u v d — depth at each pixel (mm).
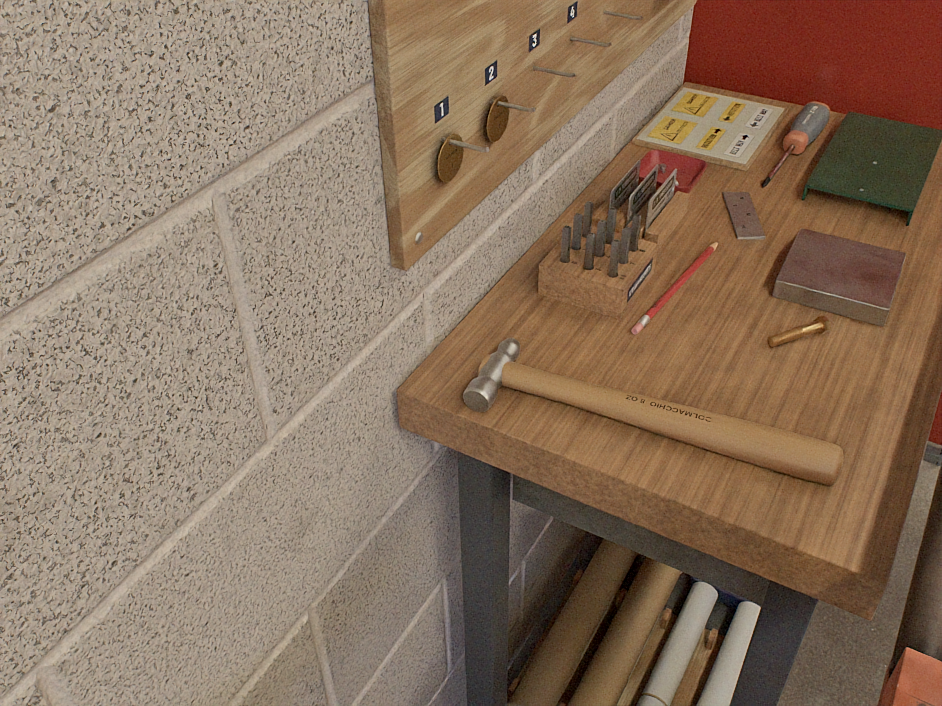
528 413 739
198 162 494
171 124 469
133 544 547
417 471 880
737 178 1022
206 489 594
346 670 883
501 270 903
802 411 735
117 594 553
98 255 456
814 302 834
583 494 716
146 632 585
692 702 1196
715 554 678
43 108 401
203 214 510
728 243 922
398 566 913
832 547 632
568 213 971
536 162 899
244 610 682
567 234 823
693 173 1025
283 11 515
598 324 826
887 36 1295
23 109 393
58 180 419
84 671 544
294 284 607
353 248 656
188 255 510
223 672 683
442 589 1055
